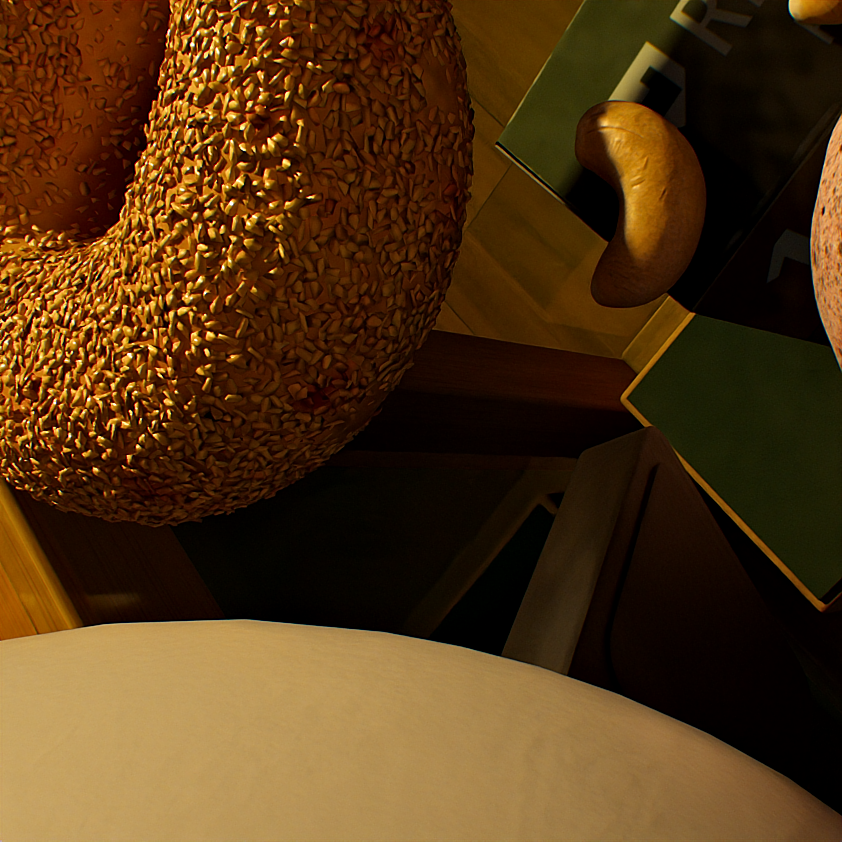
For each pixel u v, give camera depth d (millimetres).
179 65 150
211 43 146
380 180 145
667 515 60
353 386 156
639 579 55
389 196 145
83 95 188
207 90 145
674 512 61
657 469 61
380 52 144
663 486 61
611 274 144
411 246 150
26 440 170
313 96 141
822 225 89
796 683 67
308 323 146
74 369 163
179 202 148
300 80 142
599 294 147
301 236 142
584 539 55
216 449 156
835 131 91
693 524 62
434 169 151
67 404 164
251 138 142
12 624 240
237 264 144
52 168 190
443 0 161
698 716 55
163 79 153
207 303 147
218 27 146
